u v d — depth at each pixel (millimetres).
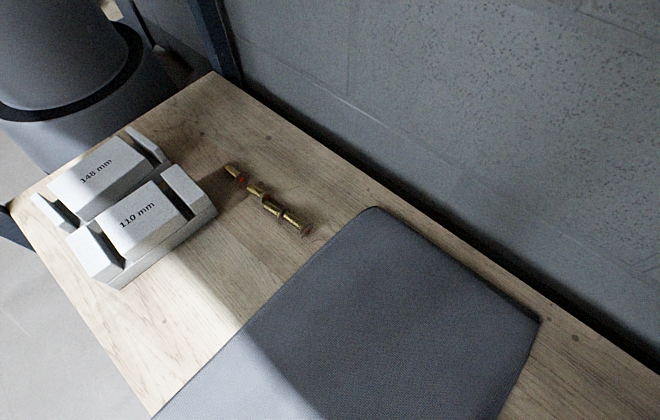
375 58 490
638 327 490
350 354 445
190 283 518
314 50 573
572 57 316
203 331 481
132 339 478
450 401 413
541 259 536
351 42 504
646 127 313
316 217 571
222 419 412
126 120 746
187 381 449
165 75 857
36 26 577
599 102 326
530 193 462
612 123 331
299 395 423
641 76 289
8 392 599
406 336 455
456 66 408
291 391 425
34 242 561
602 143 350
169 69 1044
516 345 443
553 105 359
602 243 435
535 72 349
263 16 607
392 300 480
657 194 346
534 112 379
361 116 609
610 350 453
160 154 579
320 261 520
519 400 427
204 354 466
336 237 544
